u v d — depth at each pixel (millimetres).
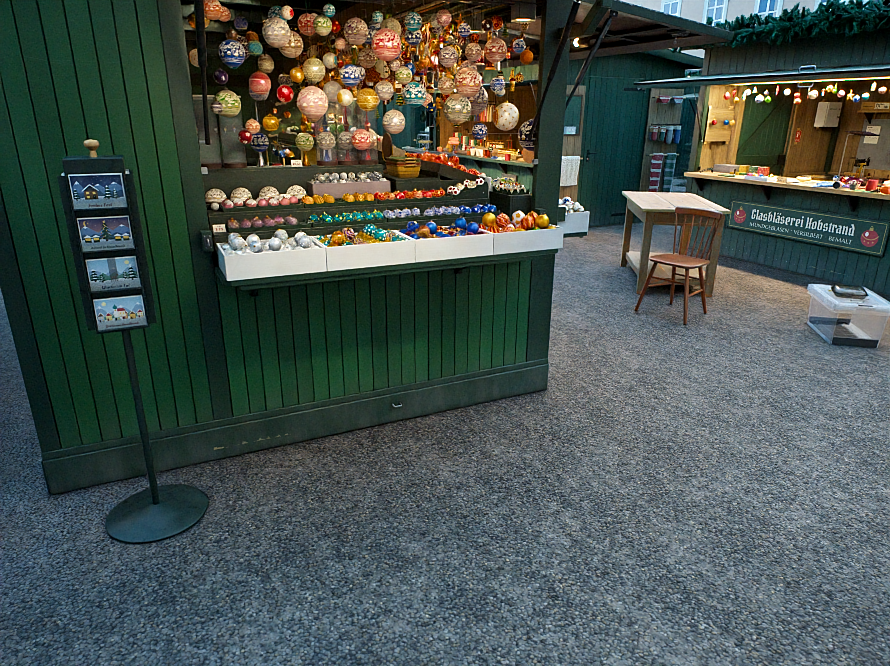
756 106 7531
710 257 5376
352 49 3701
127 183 1983
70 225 1950
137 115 2289
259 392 2839
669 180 9083
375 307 2963
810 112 7980
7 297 2285
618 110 8479
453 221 3050
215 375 2720
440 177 3502
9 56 2076
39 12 2083
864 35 5444
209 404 2752
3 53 2066
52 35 2108
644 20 3373
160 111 2318
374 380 3086
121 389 2567
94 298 2043
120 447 2626
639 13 3152
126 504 2484
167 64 2278
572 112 8105
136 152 2325
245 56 2595
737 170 7243
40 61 2117
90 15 2146
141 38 2221
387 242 2595
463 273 3119
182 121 2357
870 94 7828
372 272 2612
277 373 2847
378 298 2955
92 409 2542
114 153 2296
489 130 11611
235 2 3392
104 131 2260
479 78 2836
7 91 2102
